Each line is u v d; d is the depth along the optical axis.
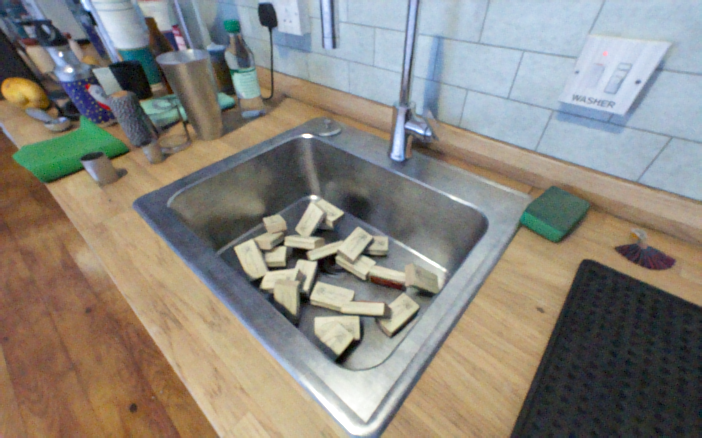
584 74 0.418
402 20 0.569
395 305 0.546
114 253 0.449
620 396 0.299
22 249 1.713
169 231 0.478
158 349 1.279
